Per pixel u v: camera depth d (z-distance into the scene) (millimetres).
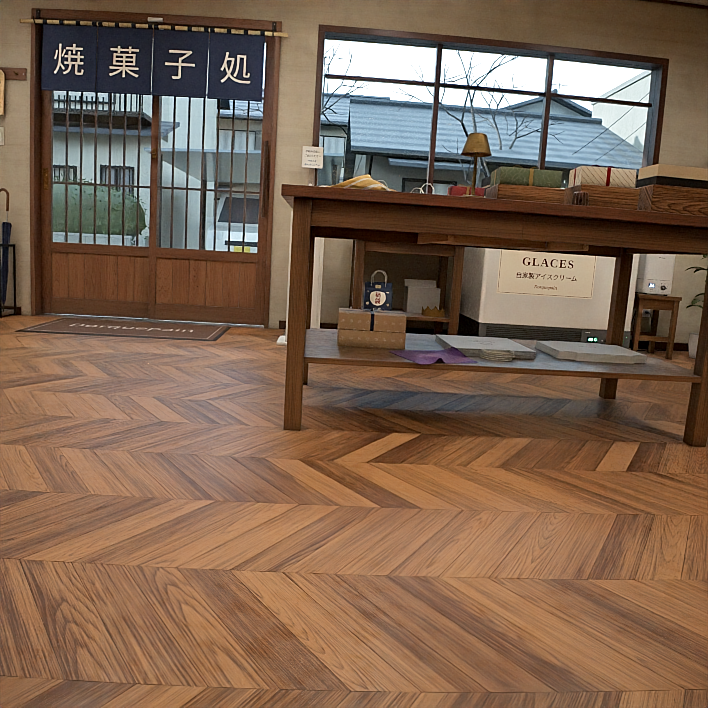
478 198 1803
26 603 919
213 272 4313
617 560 1183
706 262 4417
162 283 4307
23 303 4225
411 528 1281
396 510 1368
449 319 3778
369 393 2505
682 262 4408
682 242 1906
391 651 871
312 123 4128
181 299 4332
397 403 2364
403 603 997
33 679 757
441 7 4044
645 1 4097
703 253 1918
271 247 4247
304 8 4003
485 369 1929
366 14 4029
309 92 4094
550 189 1921
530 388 2801
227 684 780
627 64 4236
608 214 1830
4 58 3956
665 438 2085
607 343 2662
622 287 2592
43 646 823
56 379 2397
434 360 1923
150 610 930
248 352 3293
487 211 1862
